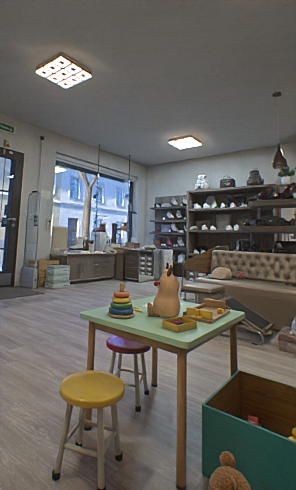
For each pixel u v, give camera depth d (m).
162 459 1.071
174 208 6.829
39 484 0.946
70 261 4.965
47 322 2.737
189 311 1.249
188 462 1.061
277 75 3.359
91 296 4.040
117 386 1.044
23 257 4.799
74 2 2.424
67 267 4.722
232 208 5.622
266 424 1.233
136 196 7.362
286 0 2.324
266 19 2.529
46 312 3.099
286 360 2.034
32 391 1.510
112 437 1.028
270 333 2.641
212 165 6.510
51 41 2.919
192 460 1.072
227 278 3.153
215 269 3.266
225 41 2.825
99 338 2.346
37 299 3.728
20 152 4.864
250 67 3.227
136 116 4.621
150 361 1.934
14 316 2.904
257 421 1.197
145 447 1.130
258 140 5.482
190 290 2.768
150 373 1.760
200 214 6.525
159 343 1.057
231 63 3.168
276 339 2.479
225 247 3.971
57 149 5.460
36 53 3.120
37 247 4.535
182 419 0.964
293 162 5.487
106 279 5.718
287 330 2.339
